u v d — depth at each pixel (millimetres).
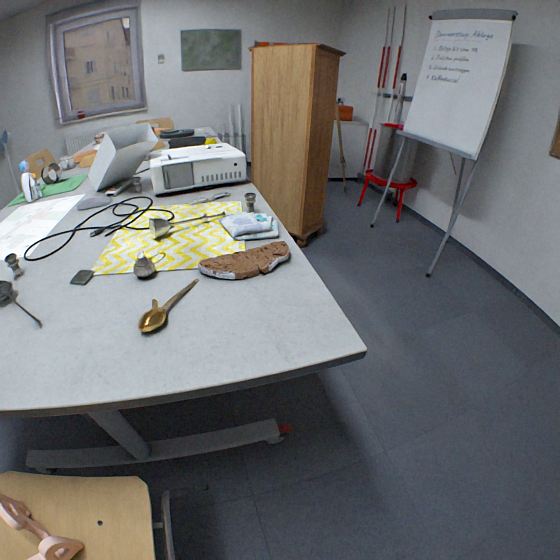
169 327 397
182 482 795
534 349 1239
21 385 290
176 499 746
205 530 674
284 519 716
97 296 444
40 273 492
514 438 859
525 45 990
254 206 752
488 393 1055
